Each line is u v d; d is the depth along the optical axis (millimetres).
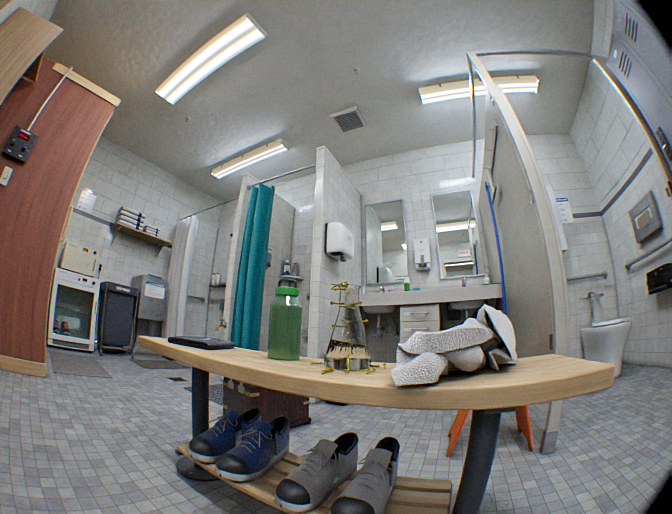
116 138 2422
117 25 1015
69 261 1795
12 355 652
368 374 450
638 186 758
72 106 1016
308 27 1412
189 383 1806
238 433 689
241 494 532
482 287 1610
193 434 657
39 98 741
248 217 2397
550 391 214
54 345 1607
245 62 1727
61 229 1074
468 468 319
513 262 1231
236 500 496
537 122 1826
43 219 950
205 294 3829
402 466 727
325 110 2314
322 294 1901
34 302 869
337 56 1679
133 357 2281
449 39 1319
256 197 2496
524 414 669
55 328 1578
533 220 832
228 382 1148
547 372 255
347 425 1225
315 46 1590
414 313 1814
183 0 1023
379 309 2123
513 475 465
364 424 1234
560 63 1027
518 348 1109
